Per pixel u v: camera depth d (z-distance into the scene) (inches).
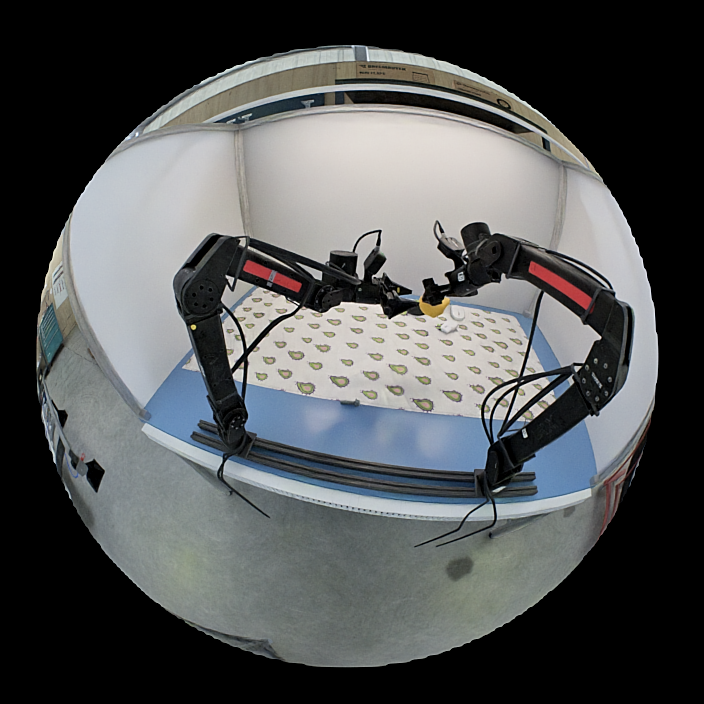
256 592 26.73
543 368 28.52
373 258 18.91
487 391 25.89
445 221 33.24
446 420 23.30
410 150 26.83
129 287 19.43
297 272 16.09
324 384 27.21
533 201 25.90
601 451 15.46
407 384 27.08
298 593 27.74
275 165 31.53
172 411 23.65
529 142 17.89
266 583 28.62
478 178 26.95
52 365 68.32
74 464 21.60
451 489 17.14
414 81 23.06
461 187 28.82
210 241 12.55
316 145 28.56
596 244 17.43
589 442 18.33
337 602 26.67
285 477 19.21
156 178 17.24
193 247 28.54
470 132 21.86
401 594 27.39
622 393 13.66
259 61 23.59
